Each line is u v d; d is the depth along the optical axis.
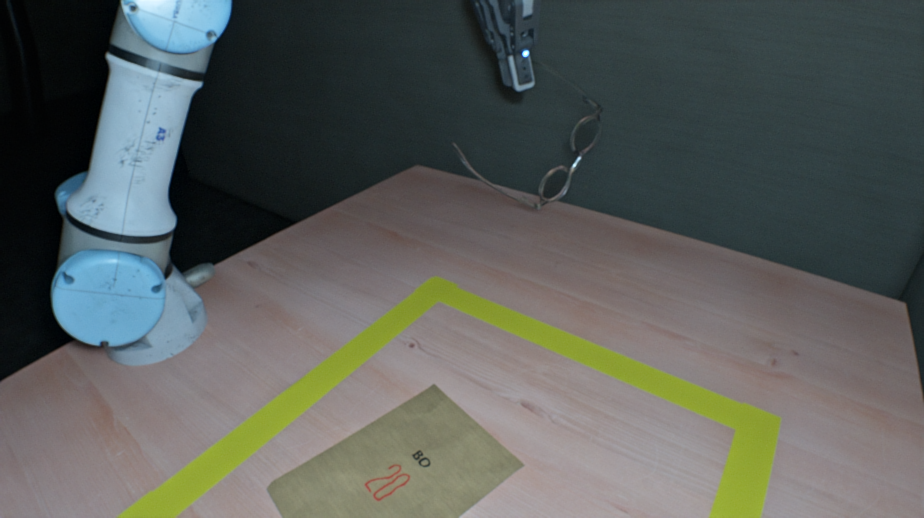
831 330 0.546
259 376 0.508
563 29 1.299
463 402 0.475
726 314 0.580
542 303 0.609
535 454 0.422
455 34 1.513
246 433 0.444
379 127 1.909
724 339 0.541
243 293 0.639
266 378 0.506
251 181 2.730
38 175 3.487
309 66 1.998
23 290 2.100
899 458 0.388
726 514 0.362
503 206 0.848
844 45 0.922
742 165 1.174
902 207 0.980
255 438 0.439
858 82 0.936
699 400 0.466
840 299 0.598
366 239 0.757
